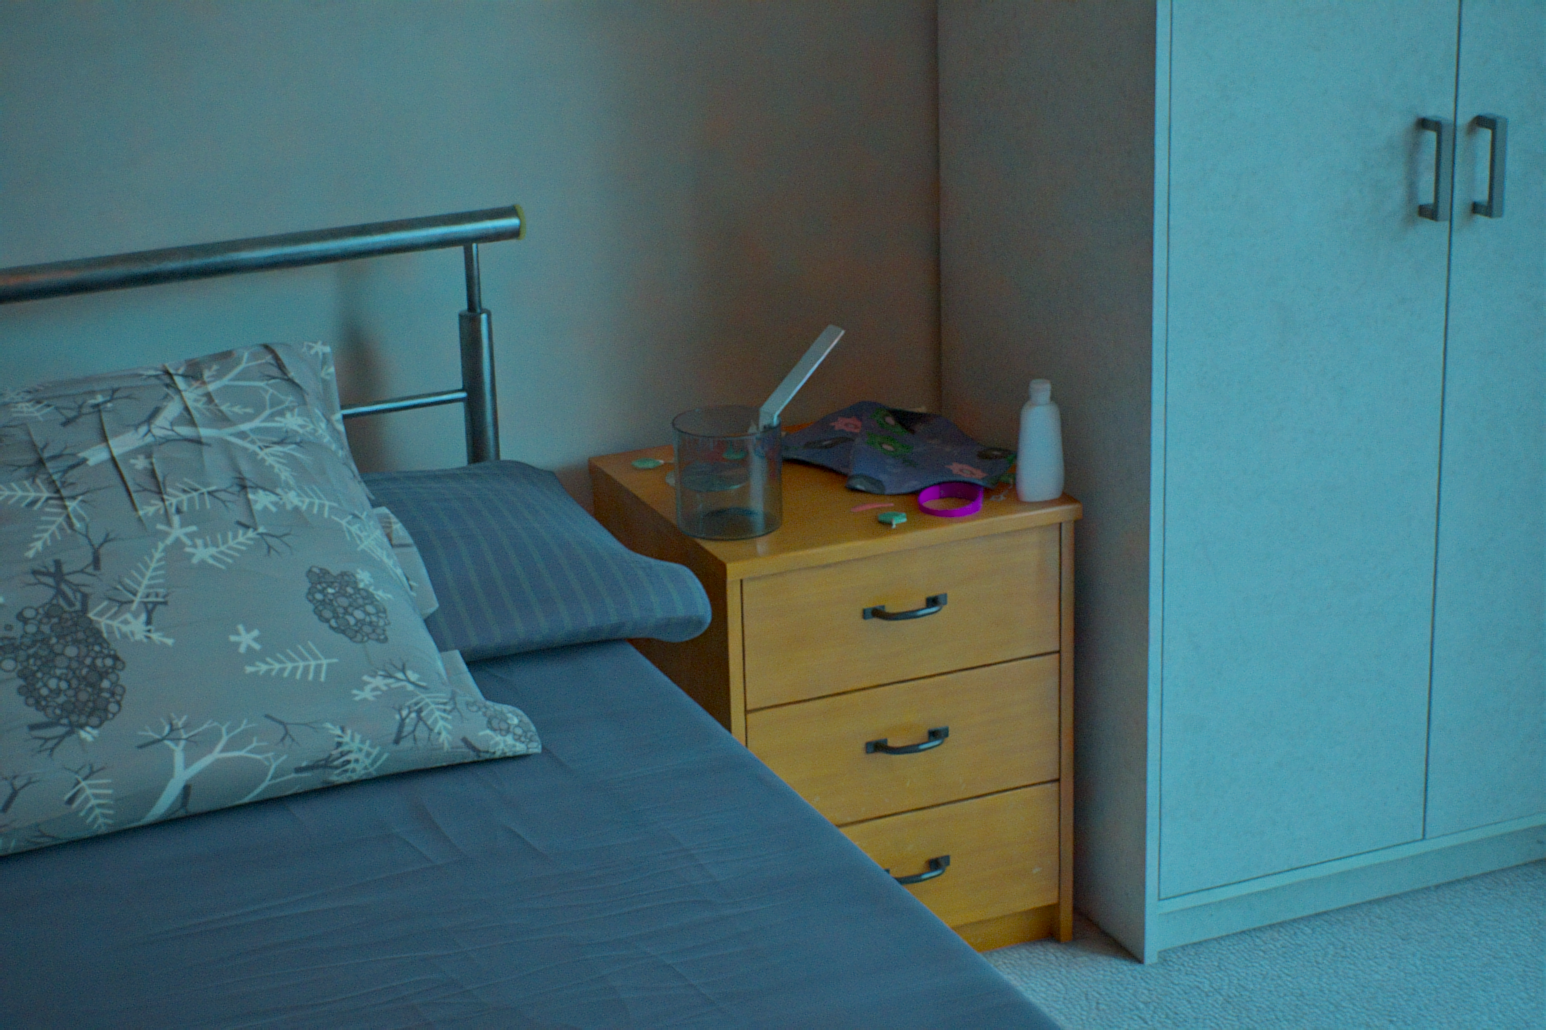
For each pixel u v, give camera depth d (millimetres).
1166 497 3348
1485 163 3395
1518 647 3614
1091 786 3576
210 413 2993
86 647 2726
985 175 3585
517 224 3391
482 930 2483
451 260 3509
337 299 3467
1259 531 3412
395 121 3435
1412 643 3547
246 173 3382
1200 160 3243
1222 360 3327
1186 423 3331
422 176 3466
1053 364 3501
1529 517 3564
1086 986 3476
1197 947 3560
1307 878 3584
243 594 2817
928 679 3400
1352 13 3268
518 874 2581
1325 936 3577
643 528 3476
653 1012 2343
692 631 3089
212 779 2668
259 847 2646
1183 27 3188
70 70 3272
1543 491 3562
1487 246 3428
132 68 3298
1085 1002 3440
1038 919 3581
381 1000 2374
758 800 2708
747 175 3630
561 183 3537
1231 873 3534
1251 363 3343
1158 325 3280
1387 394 3430
